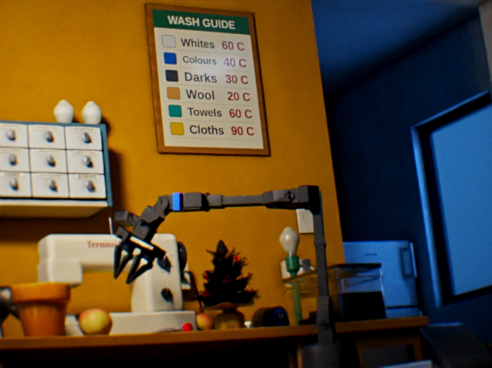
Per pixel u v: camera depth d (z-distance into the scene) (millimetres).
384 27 5999
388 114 6583
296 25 3928
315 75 3902
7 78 3347
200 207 2727
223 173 3609
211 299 2920
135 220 2815
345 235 6863
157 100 3559
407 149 6412
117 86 3521
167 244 3068
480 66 5917
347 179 6900
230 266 2954
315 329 2929
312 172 3774
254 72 3768
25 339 2547
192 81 3642
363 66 6592
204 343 2815
